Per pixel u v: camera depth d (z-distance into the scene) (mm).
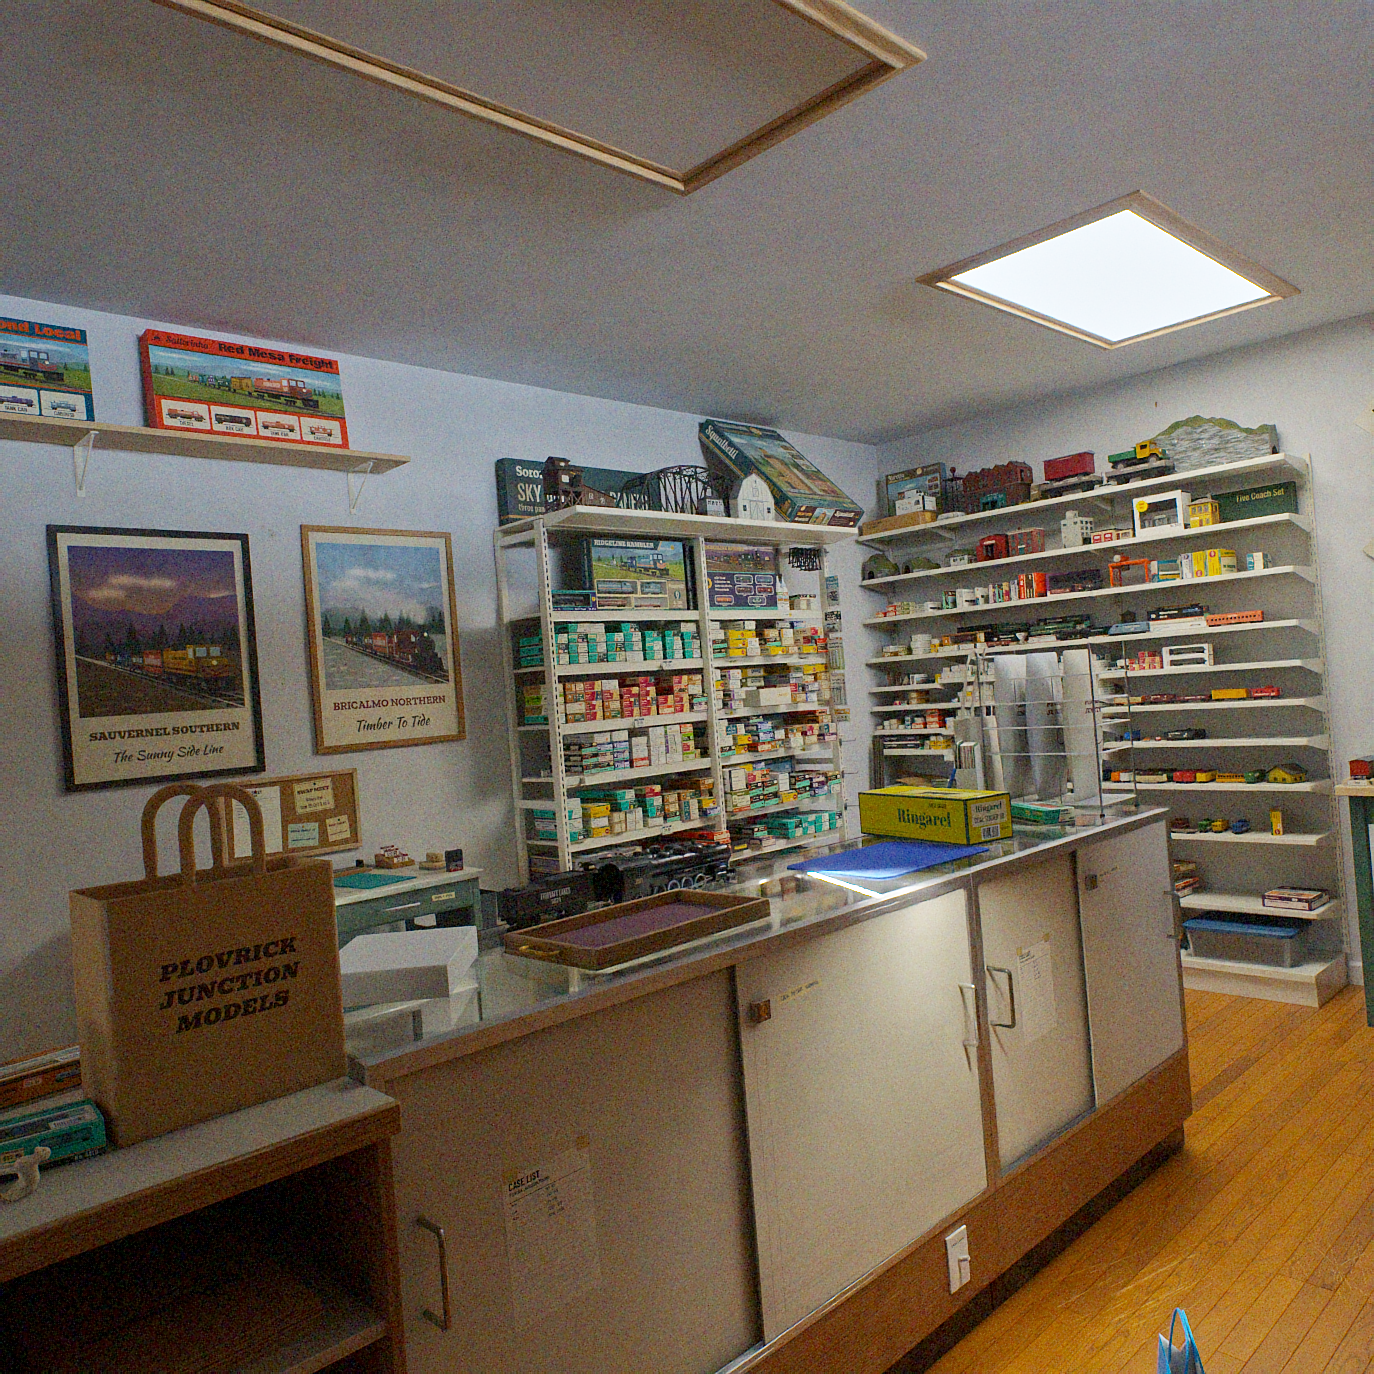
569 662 3945
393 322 3425
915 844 2605
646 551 4272
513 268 3074
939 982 2159
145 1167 1105
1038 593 4899
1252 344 4410
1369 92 2455
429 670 3832
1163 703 4551
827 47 2114
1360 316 4126
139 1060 1178
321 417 3506
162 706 3204
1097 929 2638
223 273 2957
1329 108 2515
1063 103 2400
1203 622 4404
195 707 3269
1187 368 4601
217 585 3336
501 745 4031
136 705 3154
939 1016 2152
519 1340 1456
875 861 2408
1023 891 2440
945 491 5271
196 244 2767
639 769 4137
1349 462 4178
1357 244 3392
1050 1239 2447
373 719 3672
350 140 2326
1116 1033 2675
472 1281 1412
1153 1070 2798
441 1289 1380
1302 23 2162
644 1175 1624
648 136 2399
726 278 3272
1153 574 4532
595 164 2512
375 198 2595
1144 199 2907
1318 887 4331
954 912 2210
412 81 2110
